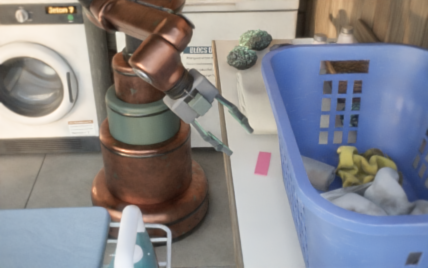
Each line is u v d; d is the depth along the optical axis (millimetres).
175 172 2141
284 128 848
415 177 1133
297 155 783
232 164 1223
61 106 2614
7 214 1098
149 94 1998
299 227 962
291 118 1182
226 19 2446
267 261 964
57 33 2457
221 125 1374
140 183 2106
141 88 1975
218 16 2437
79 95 2635
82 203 2479
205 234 2301
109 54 3186
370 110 1197
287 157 792
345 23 2052
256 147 1284
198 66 2566
